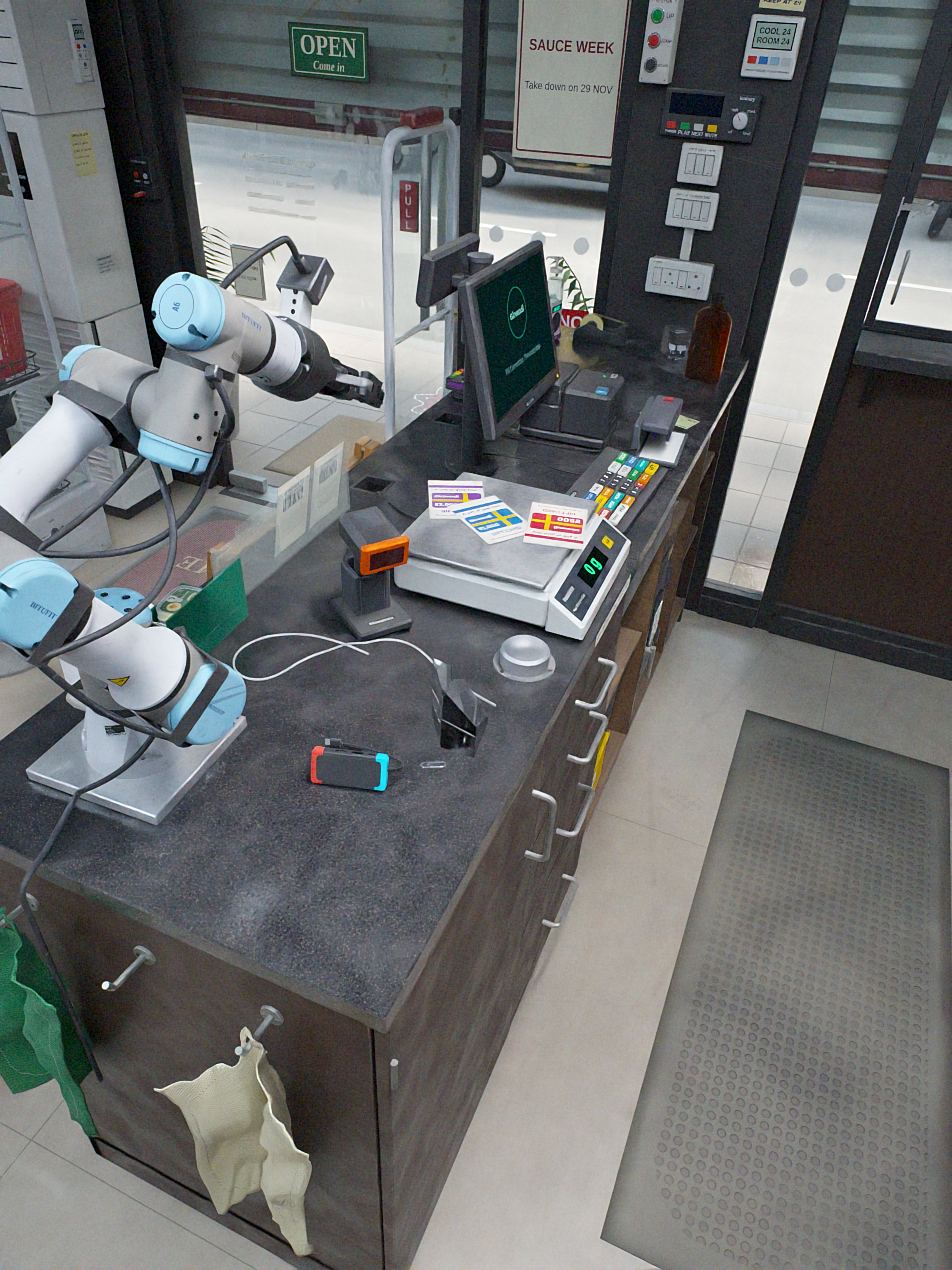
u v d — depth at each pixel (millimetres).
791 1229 1502
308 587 1412
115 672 823
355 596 1299
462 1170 1556
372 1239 1202
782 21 1990
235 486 3571
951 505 2489
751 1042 1765
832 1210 1529
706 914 2006
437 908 932
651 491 1699
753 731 2514
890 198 2141
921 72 1992
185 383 756
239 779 1069
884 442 2469
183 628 985
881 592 2711
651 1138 1609
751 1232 1496
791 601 2850
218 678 901
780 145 2135
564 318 2650
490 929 1202
